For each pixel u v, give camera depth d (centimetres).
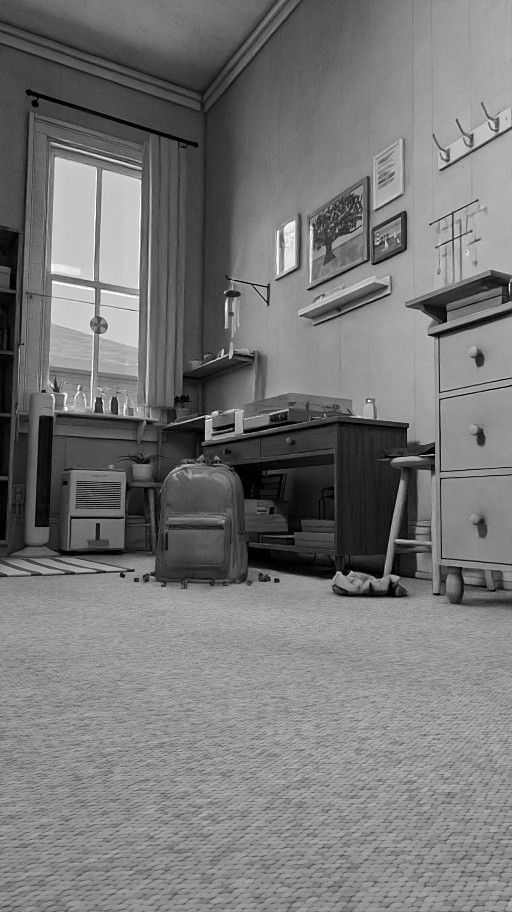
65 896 45.2
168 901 44.7
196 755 71.3
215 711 87.0
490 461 182.3
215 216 457.7
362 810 58.6
